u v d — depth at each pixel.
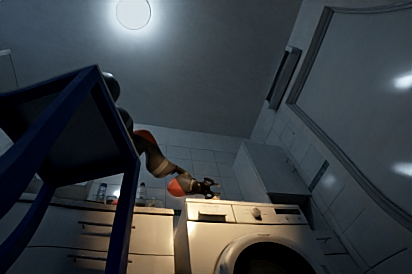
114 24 2.037
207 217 0.976
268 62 2.398
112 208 1.015
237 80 2.467
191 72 2.363
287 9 2.123
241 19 2.140
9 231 0.822
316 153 1.714
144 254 0.883
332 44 1.764
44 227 0.858
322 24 1.827
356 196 1.288
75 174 0.837
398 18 1.307
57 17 1.929
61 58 2.130
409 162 1.130
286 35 2.263
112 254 0.534
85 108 0.729
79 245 0.839
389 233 1.104
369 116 1.370
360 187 1.271
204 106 2.590
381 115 1.287
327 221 1.494
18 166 0.292
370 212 1.184
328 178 1.556
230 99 2.580
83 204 0.993
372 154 1.316
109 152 0.830
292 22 2.196
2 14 1.897
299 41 2.106
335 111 1.681
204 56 2.291
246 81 2.485
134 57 2.220
